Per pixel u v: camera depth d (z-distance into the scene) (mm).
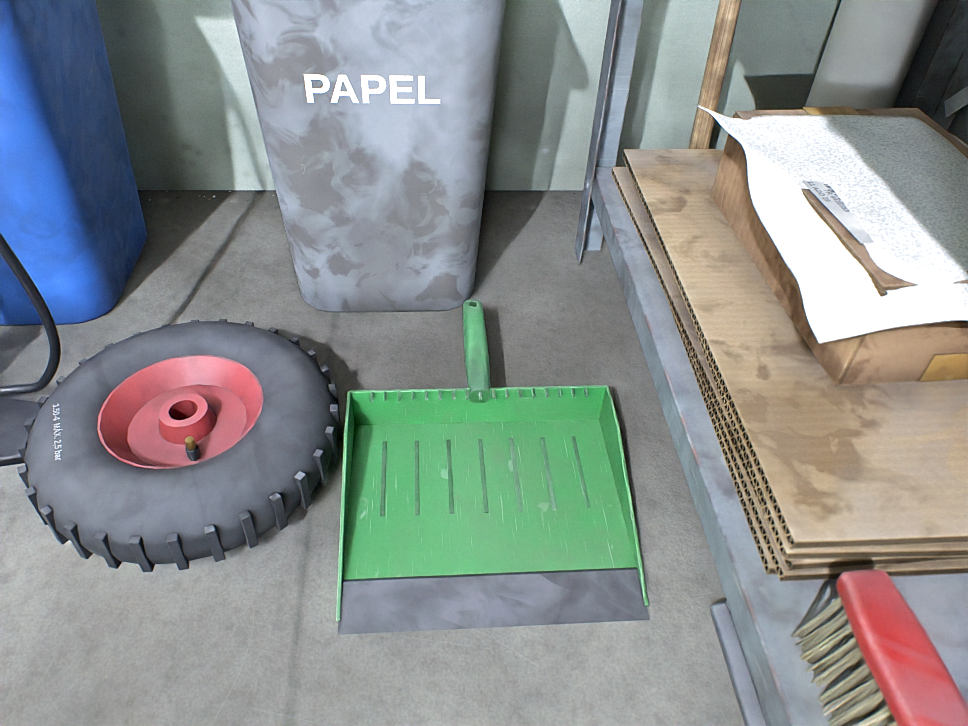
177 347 691
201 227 960
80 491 568
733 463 539
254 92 673
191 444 615
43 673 537
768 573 483
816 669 436
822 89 917
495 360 800
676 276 652
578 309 870
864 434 518
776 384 552
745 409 530
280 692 534
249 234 953
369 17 615
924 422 529
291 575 602
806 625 445
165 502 563
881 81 875
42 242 732
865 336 519
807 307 501
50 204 709
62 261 753
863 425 524
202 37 891
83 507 562
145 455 629
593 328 846
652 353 654
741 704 532
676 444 596
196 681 537
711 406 578
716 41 820
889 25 834
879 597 408
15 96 635
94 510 560
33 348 783
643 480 689
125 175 852
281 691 535
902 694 369
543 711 532
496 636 572
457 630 574
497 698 537
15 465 671
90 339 796
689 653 568
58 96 682
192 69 915
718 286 637
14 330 802
